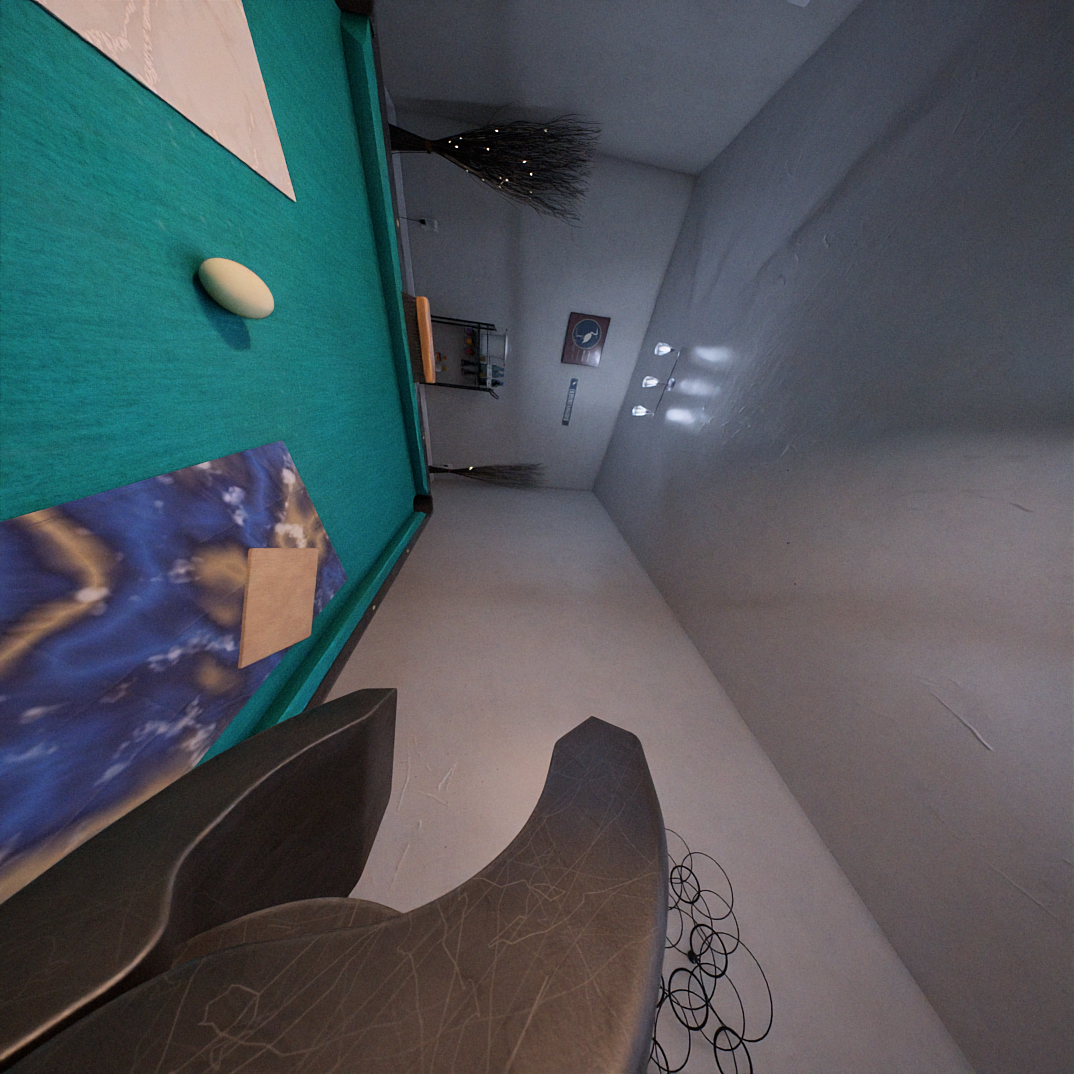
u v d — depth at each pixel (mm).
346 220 551
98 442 244
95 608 250
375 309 691
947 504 880
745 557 1584
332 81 482
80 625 242
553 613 2037
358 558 714
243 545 390
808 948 892
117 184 242
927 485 925
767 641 1416
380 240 656
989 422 816
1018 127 810
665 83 1671
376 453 762
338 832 83
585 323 2959
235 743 405
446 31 1549
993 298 828
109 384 248
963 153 910
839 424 1187
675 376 2429
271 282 398
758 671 1449
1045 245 752
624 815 59
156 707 303
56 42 206
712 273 2069
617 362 3236
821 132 1368
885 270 1080
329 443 558
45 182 206
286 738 75
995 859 747
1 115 187
